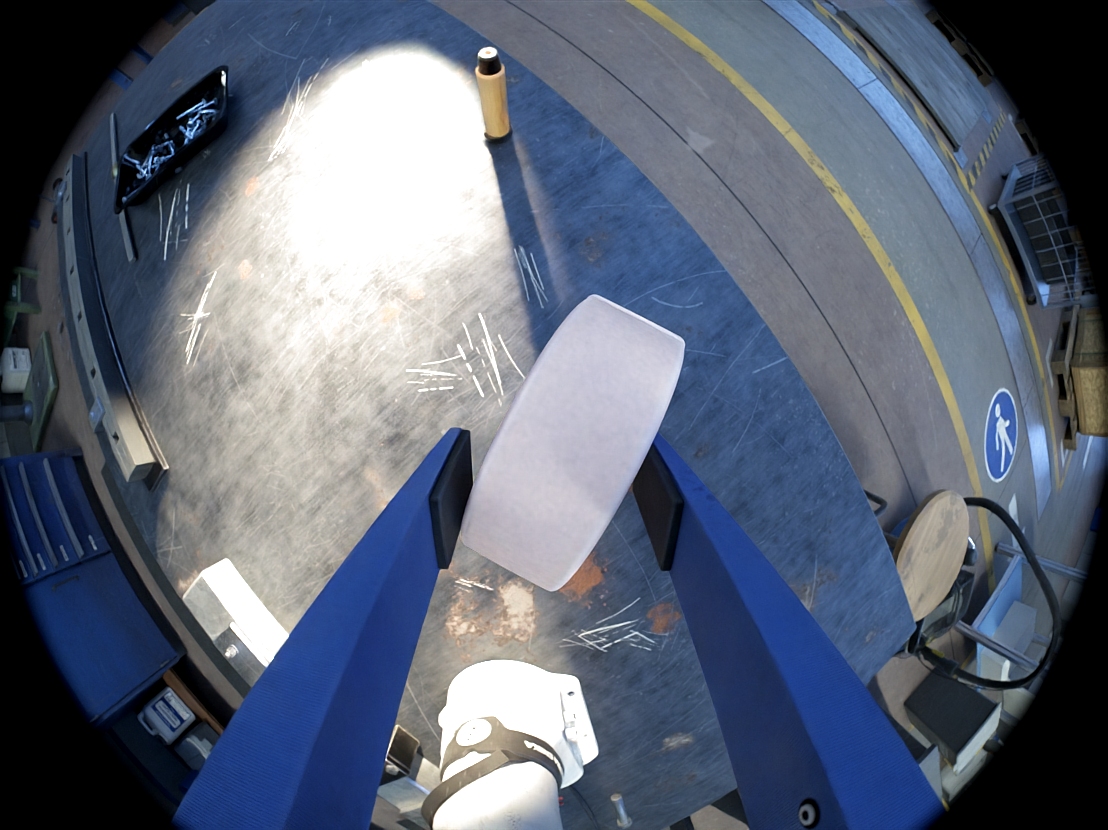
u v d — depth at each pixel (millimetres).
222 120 362
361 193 407
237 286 405
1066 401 1248
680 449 432
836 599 451
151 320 399
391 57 398
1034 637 977
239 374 410
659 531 78
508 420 73
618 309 94
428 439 422
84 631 677
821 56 1183
